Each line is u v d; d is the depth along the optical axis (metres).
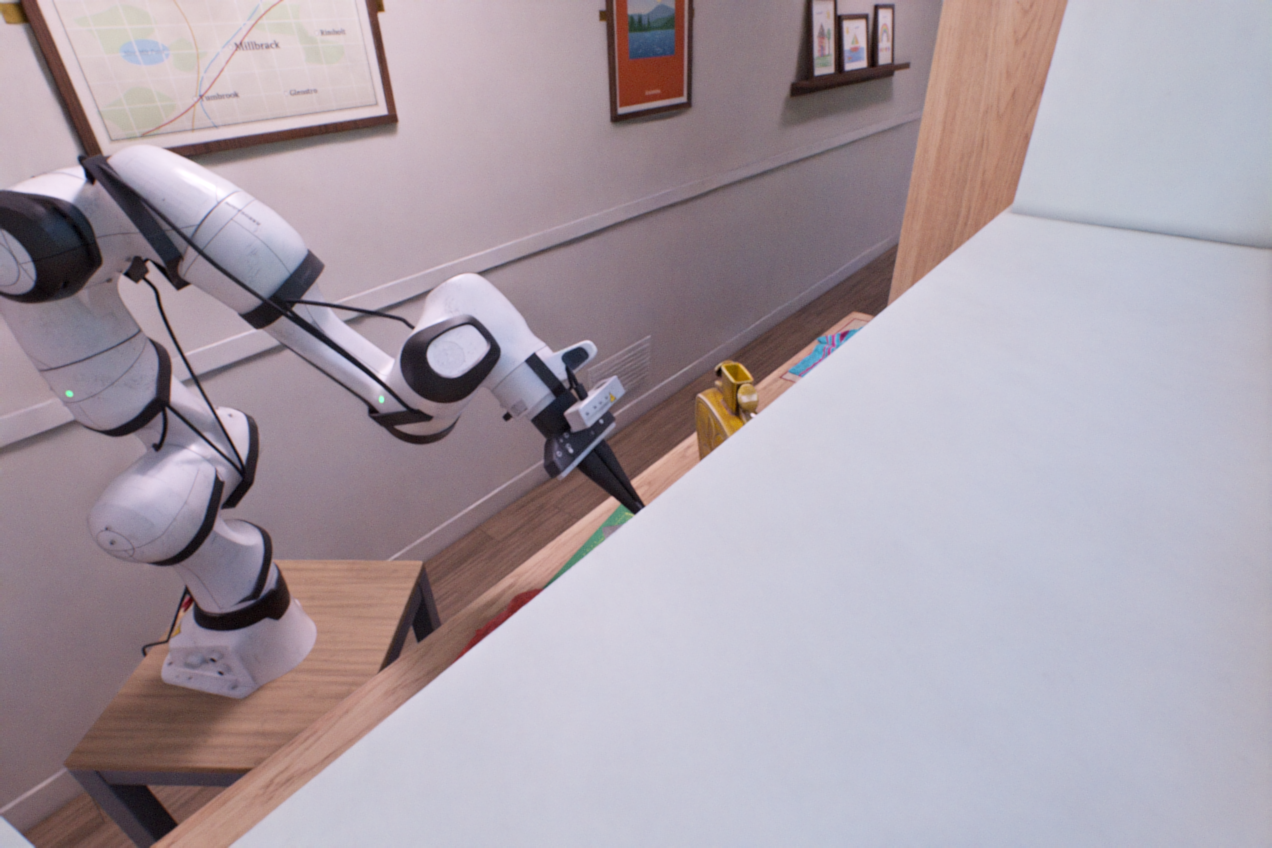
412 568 1.175
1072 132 1.157
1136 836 0.319
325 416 1.746
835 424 0.646
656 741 0.371
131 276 0.723
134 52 1.189
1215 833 0.319
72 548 1.379
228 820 0.653
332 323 0.766
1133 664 0.403
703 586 0.471
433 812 0.340
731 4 2.502
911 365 0.746
